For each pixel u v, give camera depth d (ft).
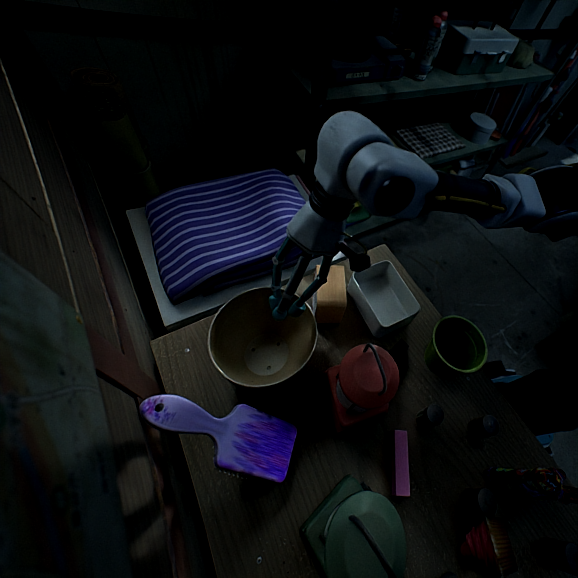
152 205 2.721
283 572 1.535
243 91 4.268
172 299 2.403
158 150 4.231
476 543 1.677
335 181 1.205
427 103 6.632
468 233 7.205
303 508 1.675
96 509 0.753
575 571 1.661
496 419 2.194
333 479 1.774
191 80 3.829
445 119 6.438
